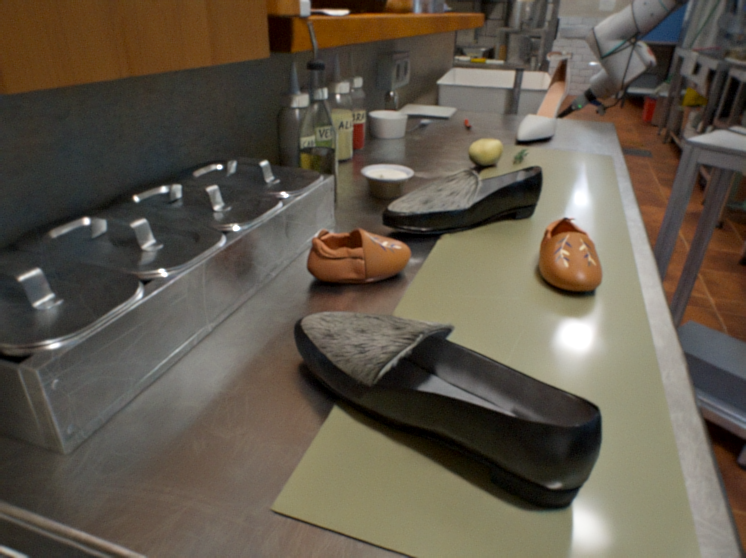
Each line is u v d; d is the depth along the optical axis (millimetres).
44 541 302
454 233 697
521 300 540
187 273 430
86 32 405
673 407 401
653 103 6313
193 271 437
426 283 568
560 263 551
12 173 472
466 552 288
